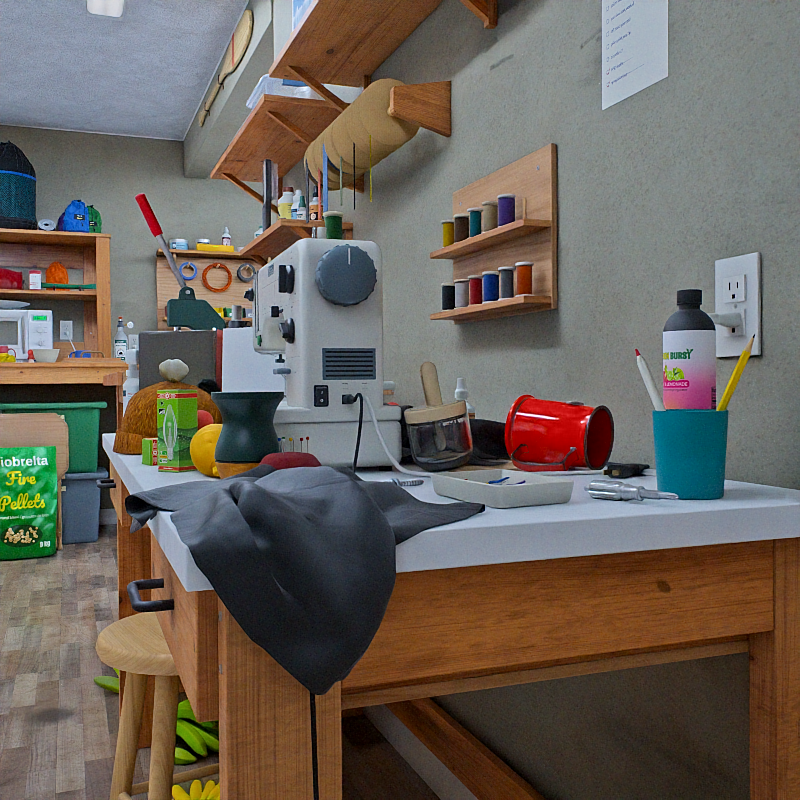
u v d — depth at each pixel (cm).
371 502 68.5
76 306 545.7
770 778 84.3
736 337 101.7
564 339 137.8
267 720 66.2
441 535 69.4
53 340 541.2
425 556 69.0
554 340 140.6
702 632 80.5
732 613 81.7
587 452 116.1
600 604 76.7
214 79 447.2
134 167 557.0
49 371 471.3
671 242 113.2
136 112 510.0
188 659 72.8
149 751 209.2
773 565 83.5
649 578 78.4
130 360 201.4
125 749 148.9
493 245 156.7
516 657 73.8
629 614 77.7
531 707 149.3
